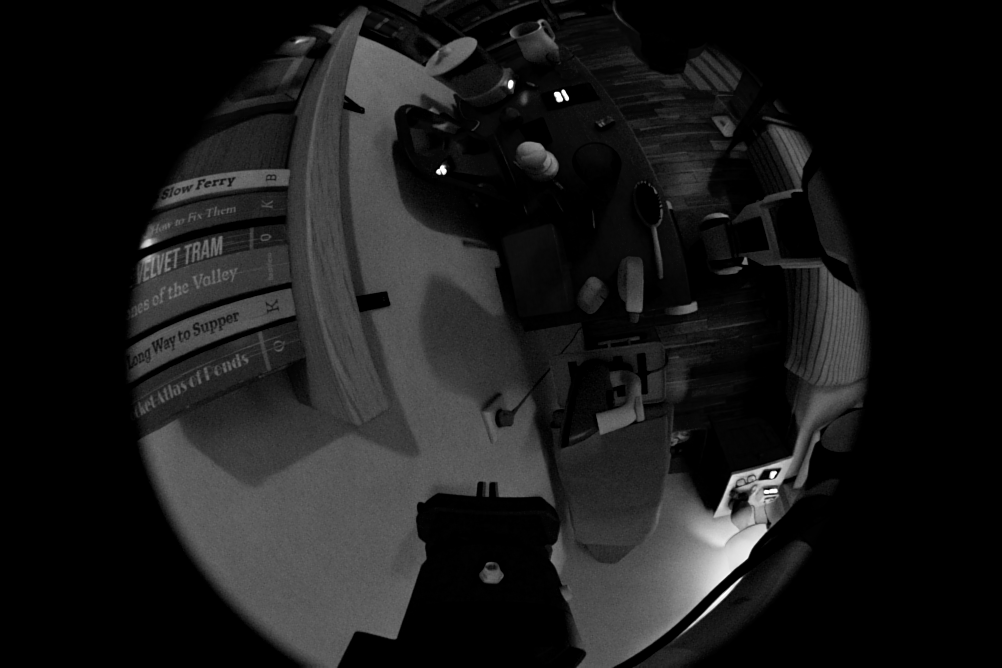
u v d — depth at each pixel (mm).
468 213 517
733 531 481
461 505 156
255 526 93
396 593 199
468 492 395
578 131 376
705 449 1109
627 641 265
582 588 653
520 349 652
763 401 806
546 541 116
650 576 558
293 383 172
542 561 89
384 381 294
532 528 131
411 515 280
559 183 444
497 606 52
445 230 438
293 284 95
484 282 540
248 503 99
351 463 228
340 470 213
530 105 391
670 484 1065
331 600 115
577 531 736
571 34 488
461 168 349
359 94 212
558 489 802
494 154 460
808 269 263
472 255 511
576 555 872
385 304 305
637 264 260
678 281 396
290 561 106
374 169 284
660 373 473
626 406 349
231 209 51
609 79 657
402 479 286
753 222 271
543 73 322
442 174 309
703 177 699
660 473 511
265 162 65
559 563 778
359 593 154
